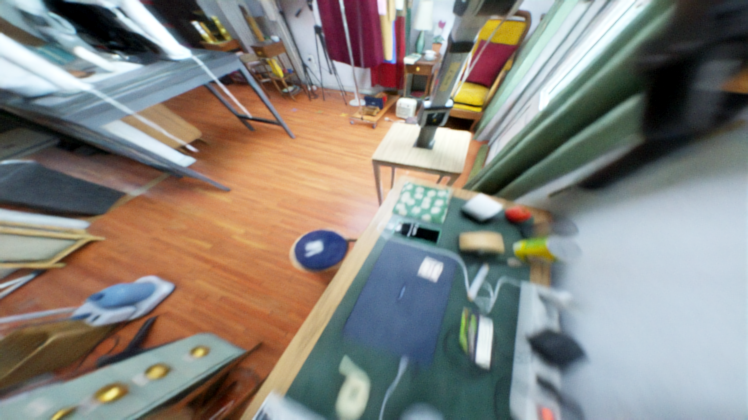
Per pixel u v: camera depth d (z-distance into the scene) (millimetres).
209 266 1116
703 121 123
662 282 251
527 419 257
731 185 235
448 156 591
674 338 219
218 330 930
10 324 951
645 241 290
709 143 275
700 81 104
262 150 1746
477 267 413
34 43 2287
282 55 2114
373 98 1870
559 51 990
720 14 86
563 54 1068
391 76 1886
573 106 294
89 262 1135
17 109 800
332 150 1740
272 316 964
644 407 215
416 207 499
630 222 322
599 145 292
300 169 1595
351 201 1393
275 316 964
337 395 297
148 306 949
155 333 925
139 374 596
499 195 521
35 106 755
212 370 702
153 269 1108
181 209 1360
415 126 690
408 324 334
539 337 289
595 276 333
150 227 1274
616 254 319
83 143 1579
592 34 850
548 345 268
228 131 1929
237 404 576
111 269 1110
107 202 1357
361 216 1315
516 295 380
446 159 583
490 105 1555
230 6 1790
